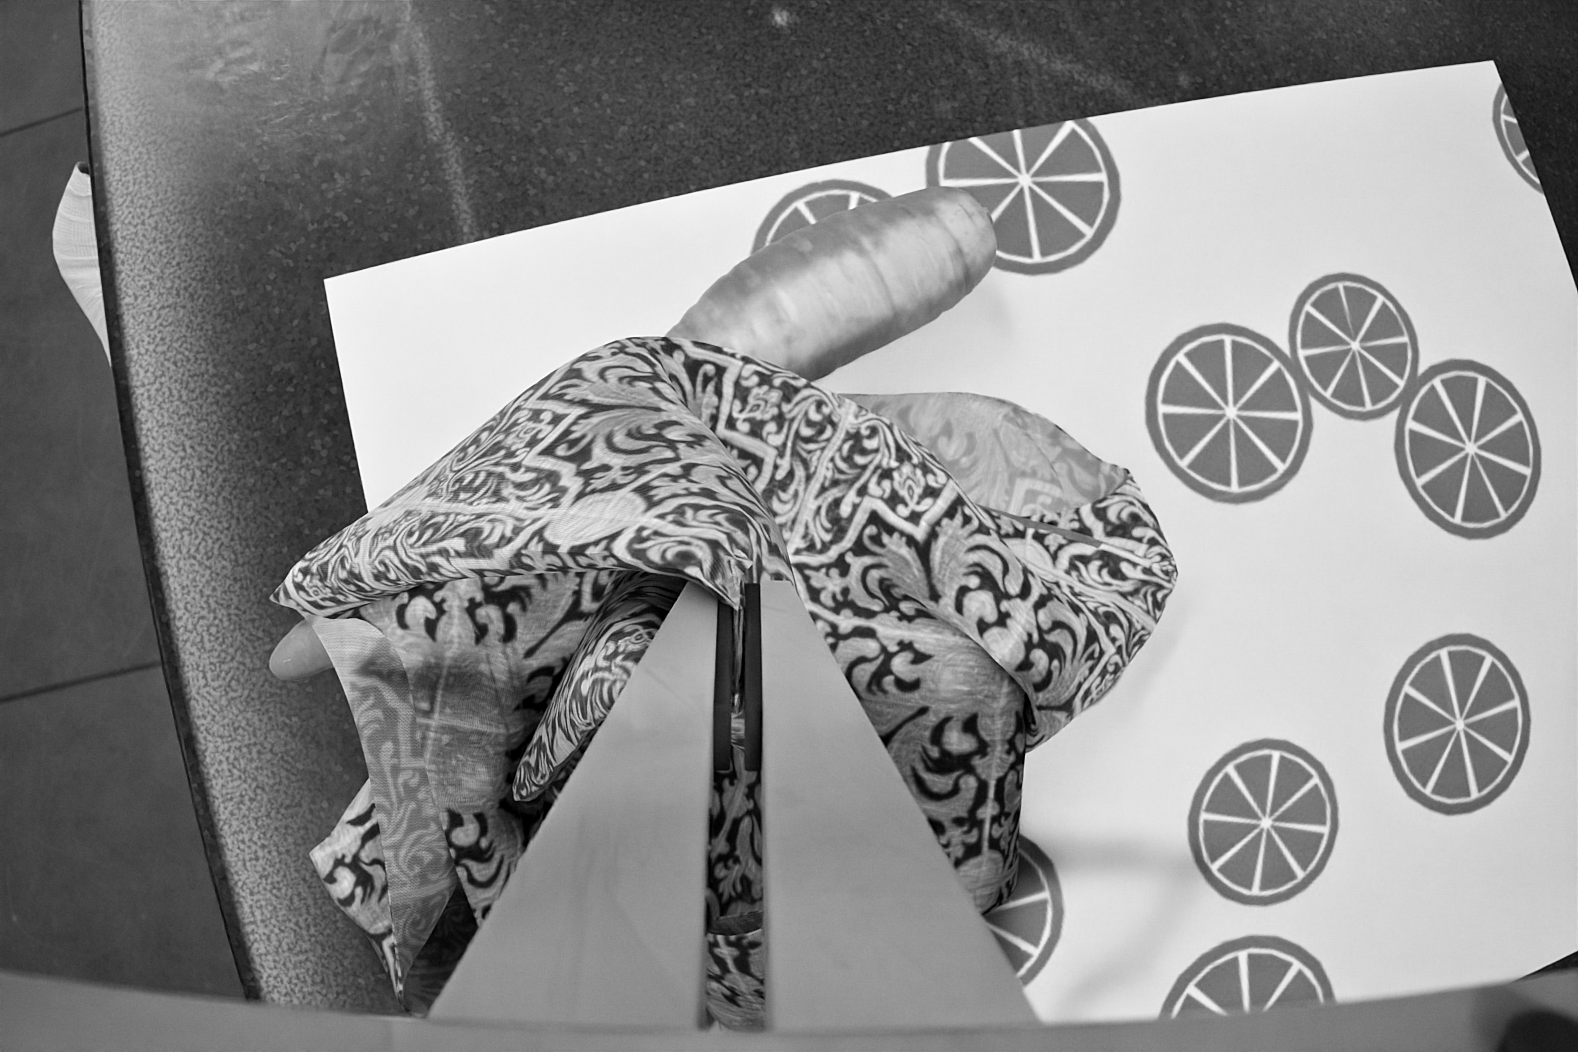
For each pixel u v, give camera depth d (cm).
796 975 9.7
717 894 25.3
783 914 10.5
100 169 29.0
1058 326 30.4
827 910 10.6
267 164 29.4
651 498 18.7
